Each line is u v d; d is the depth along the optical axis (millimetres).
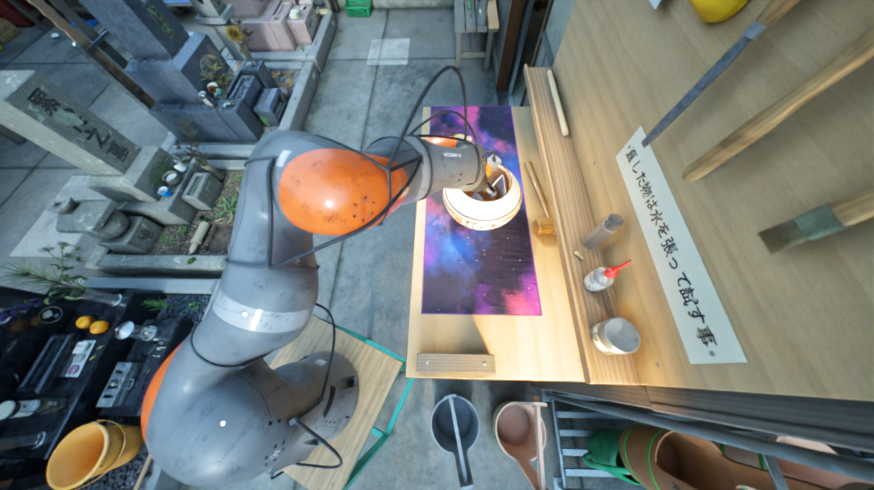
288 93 2378
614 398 746
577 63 908
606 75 743
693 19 482
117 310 1399
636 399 660
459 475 964
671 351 523
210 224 1804
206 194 1833
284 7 2687
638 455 876
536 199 1052
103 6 1521
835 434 323
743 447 492
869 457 1231
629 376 611
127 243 1618
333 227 345
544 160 885
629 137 648
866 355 281
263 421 403
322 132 2380
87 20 3353
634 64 632
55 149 1386
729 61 390
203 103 1969
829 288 309
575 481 1286
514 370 787
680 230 504
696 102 475
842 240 299
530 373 783
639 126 614
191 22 3280
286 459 624
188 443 361
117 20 1582
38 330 1273
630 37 647
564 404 1427
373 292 1723
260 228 375
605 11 750
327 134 2367
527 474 1019
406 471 1318
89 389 1265
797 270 337
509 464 1321
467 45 2923
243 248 367
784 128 351
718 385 433
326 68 2799
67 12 1580
